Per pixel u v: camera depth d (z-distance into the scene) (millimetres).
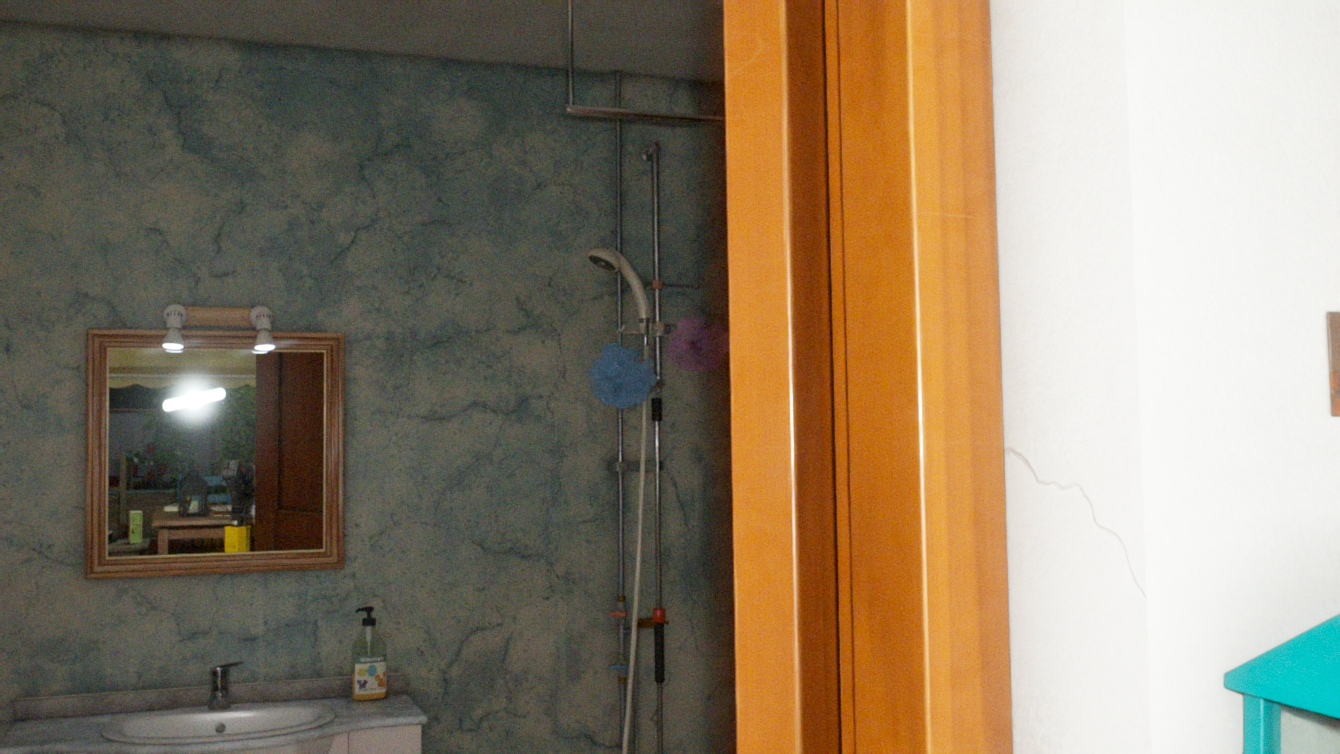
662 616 3583
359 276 3467
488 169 3606
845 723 677
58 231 3222
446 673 3479
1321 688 471
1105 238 531
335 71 3480
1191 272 525
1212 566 519
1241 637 522
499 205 3611
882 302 611
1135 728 512
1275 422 535
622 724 3598
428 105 3560
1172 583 512
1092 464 538
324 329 3428
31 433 3172
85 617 3187
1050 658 563
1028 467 579
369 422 3452
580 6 3180
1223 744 515
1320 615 536
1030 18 580
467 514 3526
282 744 2888
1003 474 593
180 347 3168
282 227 3407
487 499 3547
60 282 3216
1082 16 546
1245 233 535
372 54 3517
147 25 3260
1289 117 548
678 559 3724
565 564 3610
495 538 3548
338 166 3467
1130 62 521
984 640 584
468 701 3494
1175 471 515
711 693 3732
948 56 598
